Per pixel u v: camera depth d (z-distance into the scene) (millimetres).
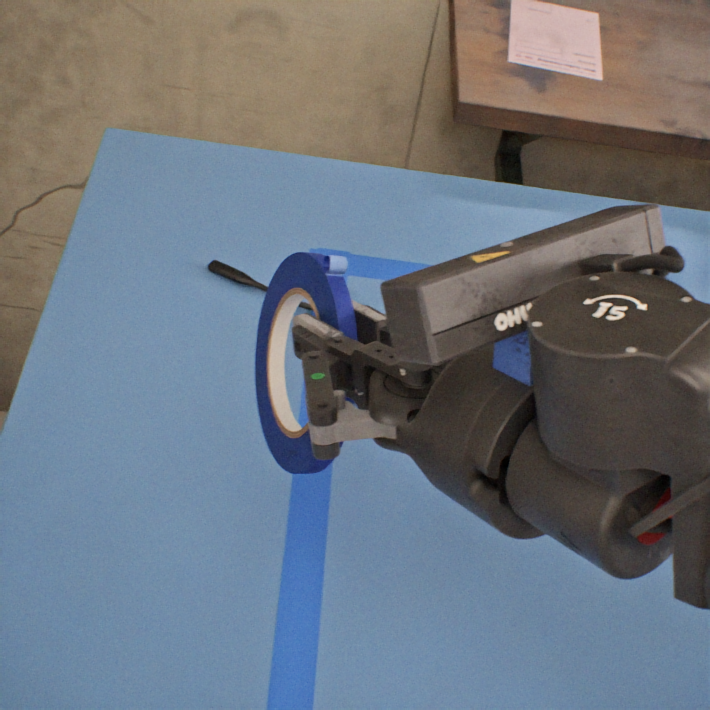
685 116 1145
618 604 780
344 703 693
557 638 752
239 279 935
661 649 760
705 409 336
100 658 686
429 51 1391
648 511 381
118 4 1345
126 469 789
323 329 528
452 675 719
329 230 1013
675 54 1235
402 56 1395
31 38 1381
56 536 741
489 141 1490
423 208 1060
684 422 343
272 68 1410
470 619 751
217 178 1038
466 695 711
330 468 820
